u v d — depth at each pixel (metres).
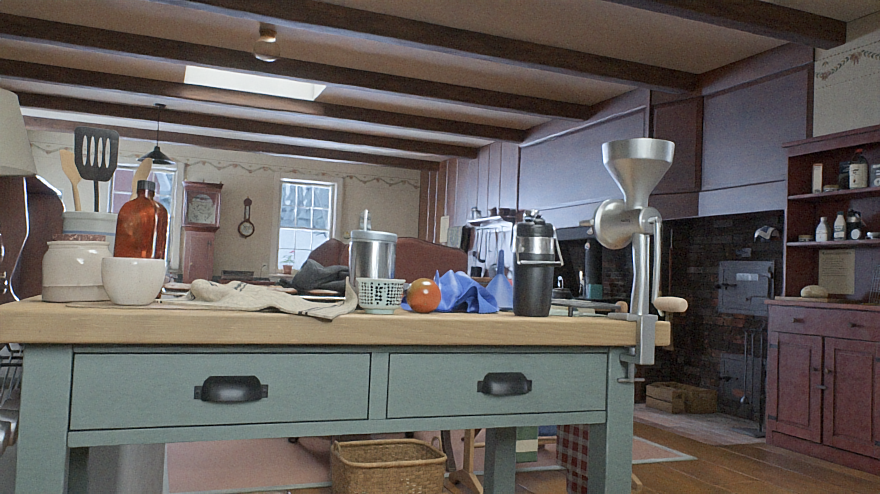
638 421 4.782
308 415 1.094
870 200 4.098
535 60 4.931
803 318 4.035
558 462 1.631
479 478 3.237
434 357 1.177
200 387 1.033
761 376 4.566
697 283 5.549
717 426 4.723
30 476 0.946
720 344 5.290
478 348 1.208
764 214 4.838
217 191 9.391
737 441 4.278
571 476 1.632
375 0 4.294
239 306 1.063
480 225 8.642
